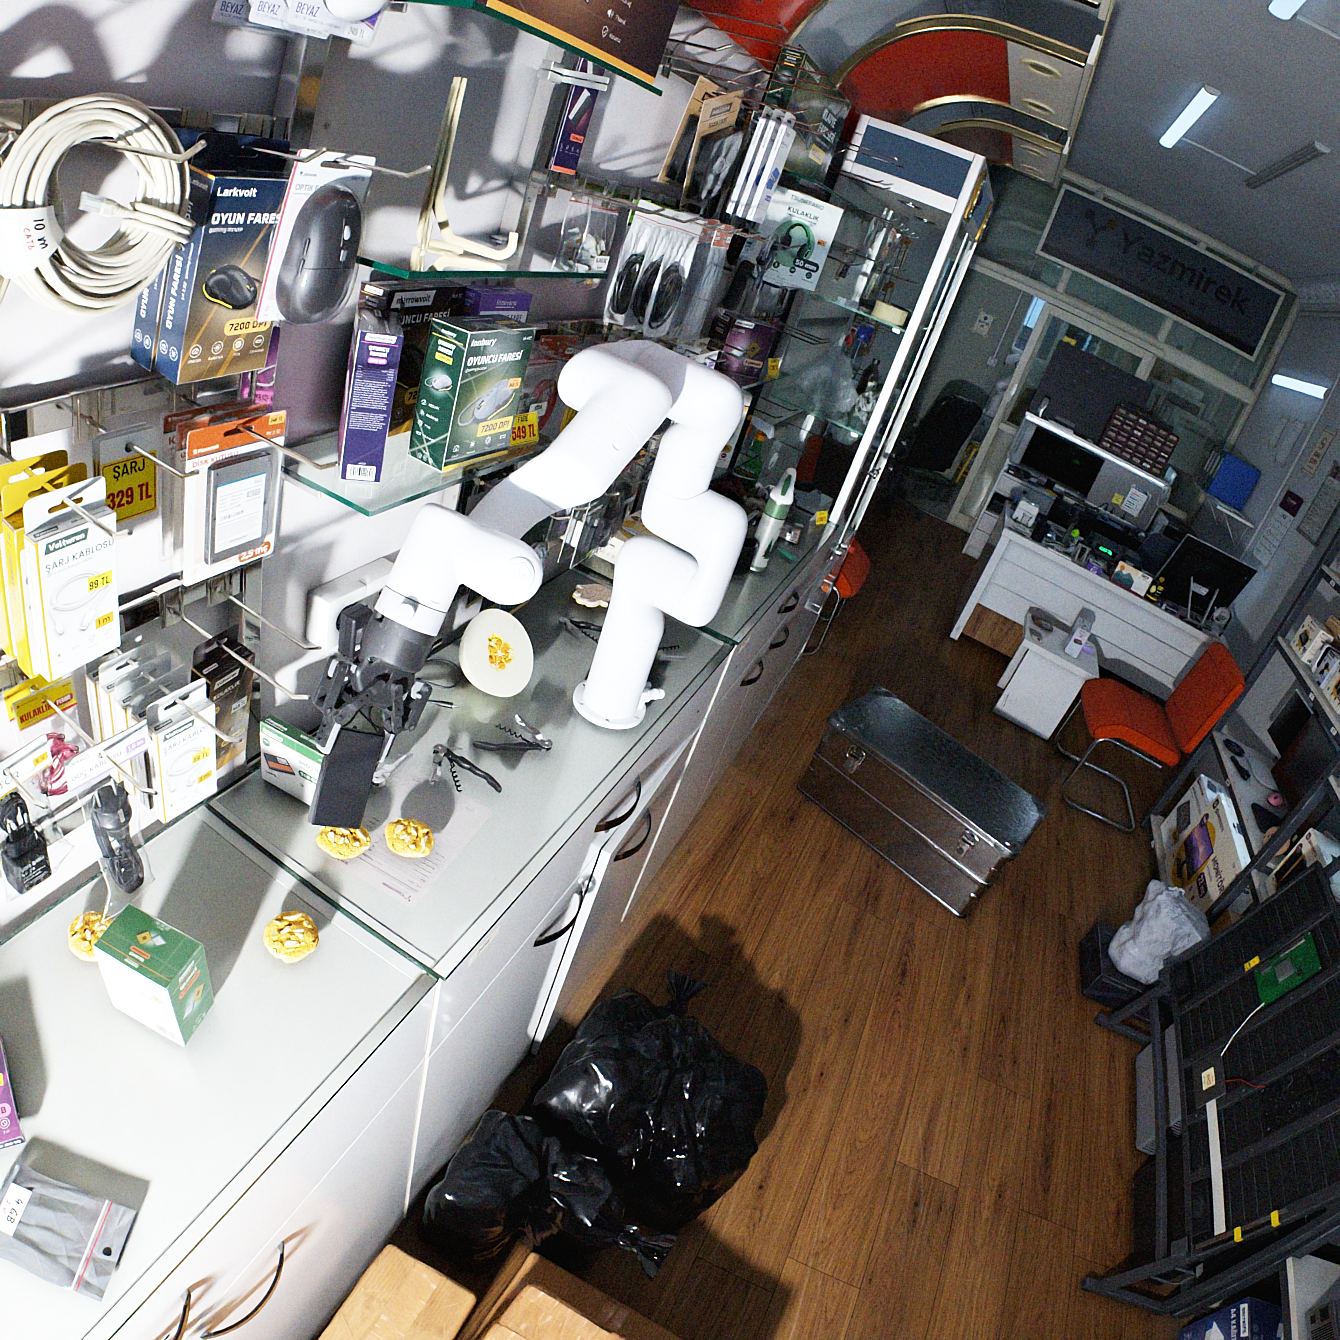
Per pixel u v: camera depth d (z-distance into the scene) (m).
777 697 3.458
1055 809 3.376
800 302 2.285
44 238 0.370
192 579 0.679
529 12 0.590
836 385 2.679
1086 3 1.130
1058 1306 1.487
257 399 0.741
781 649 2.657
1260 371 5.288
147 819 0.884
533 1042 1.723
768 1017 2.075
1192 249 4.913
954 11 2.527
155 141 0.409
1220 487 4.788
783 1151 1.739
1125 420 5.550
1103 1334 1.427
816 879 2.590
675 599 1.173
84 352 0.556
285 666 1.036
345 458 0.794
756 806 2.815
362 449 0.796
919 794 2.629
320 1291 0.987
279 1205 0.676
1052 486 5.774
